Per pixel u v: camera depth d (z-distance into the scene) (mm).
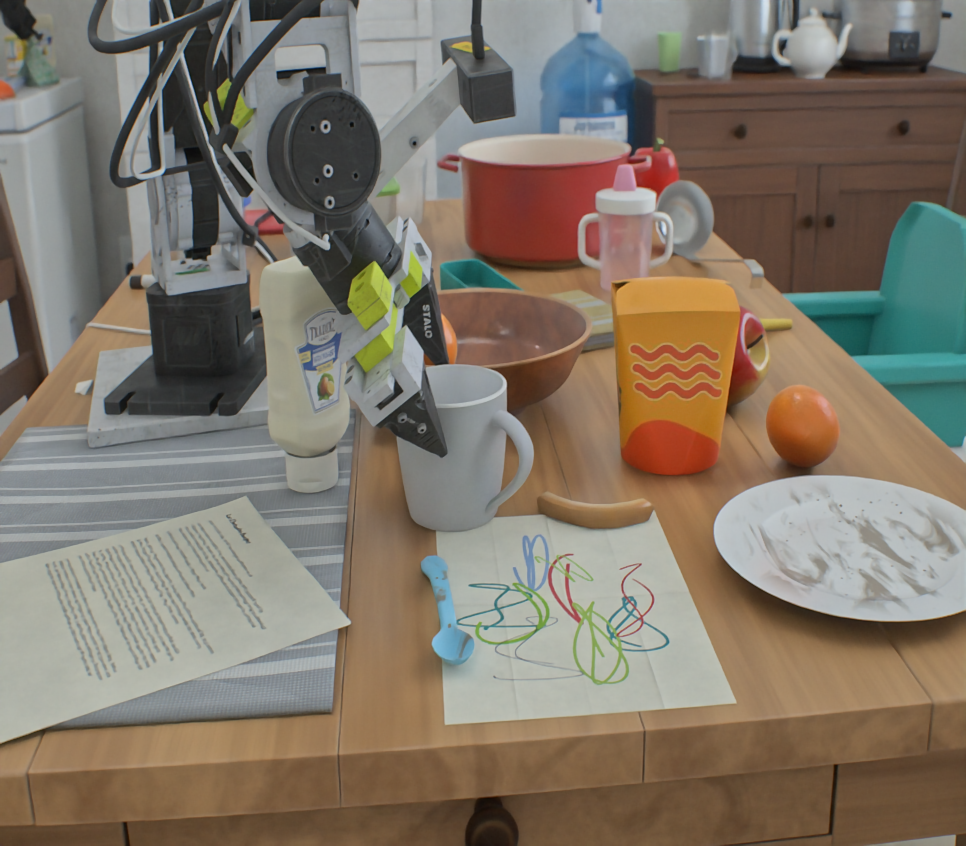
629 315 882
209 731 628
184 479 929
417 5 2800
